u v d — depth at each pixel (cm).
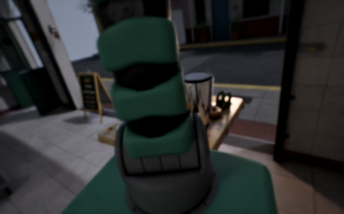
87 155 217.4
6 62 404.2
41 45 325.6
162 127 25.3
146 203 28.0
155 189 26.3
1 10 372.3
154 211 28.2
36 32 320.6
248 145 189.5
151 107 23.5
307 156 154.0
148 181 27.4
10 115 398.4
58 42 324.3
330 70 121.2
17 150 254.7
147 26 19.5
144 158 27.5
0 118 390.0
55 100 386.3
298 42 123.8
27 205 163.2
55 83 371.1
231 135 210.2
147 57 20.9
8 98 413.2
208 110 87.8
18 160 231.2
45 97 368.2
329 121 134.2
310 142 147.8
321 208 122.1
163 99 22.9
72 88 354.0
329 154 144.0
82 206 33.2
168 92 22.6
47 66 356.8
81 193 36.0
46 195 169.9
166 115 24.2
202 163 27.6
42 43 310.4
